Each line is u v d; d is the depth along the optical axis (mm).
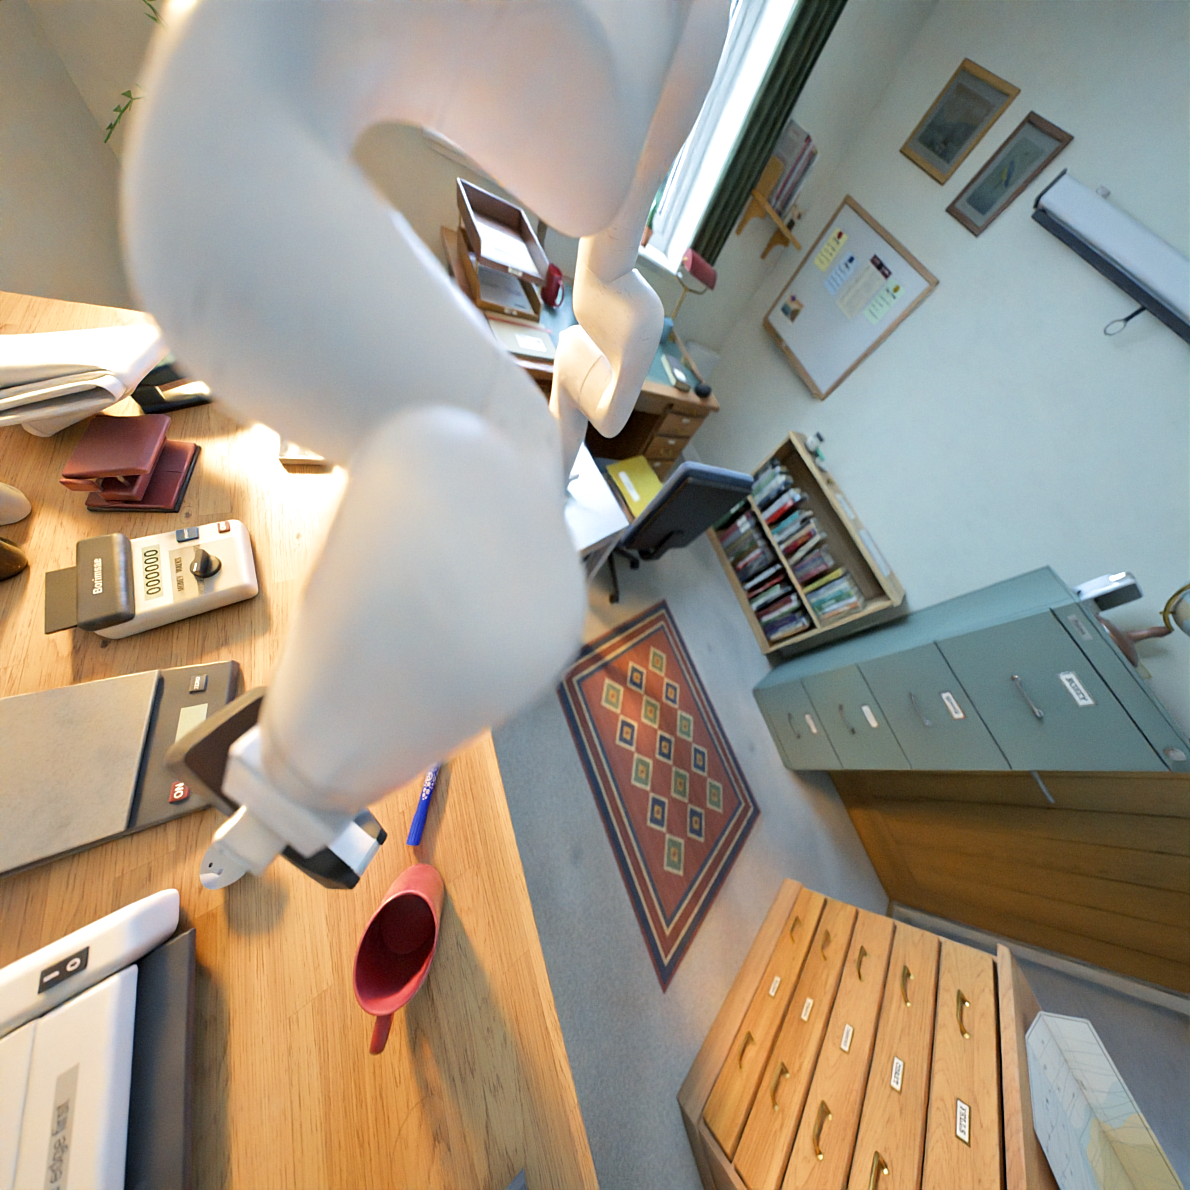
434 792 397
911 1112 667
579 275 360
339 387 71
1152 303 855
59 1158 174
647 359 392
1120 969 1049
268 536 419
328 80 61
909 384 1397
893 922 1030
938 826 1463
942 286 1250
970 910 1404
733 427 2257
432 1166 274
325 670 58
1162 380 882
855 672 1353
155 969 232
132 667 309
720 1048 977
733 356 2154
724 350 2206
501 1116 307
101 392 314
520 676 58
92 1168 178
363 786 86
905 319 1368
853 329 1534
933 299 1280
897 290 1361
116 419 345
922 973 869
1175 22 771
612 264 333
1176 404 870
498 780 437
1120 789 992
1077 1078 668
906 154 1255
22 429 336
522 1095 321
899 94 1246
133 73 603
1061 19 910
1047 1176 554
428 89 94
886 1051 772
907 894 1630
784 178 1292
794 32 969
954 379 1269
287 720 75
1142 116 835
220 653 348
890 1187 599
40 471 331
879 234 1379
